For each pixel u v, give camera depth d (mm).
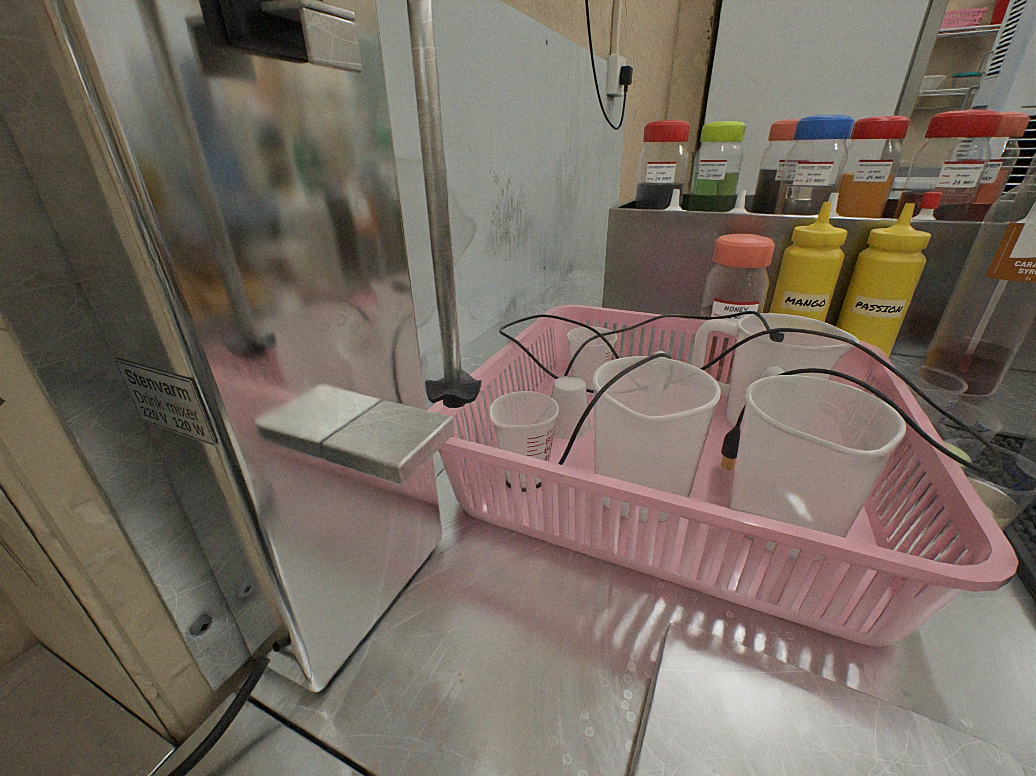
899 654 282
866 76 1634
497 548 360
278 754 239
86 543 195
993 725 247
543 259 976
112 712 258
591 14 990
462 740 244
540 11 776
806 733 222
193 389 168
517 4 704
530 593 324
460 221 658
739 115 1833
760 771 209
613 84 1150
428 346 641
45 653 289
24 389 169
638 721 251
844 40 1619
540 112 835
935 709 254
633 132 1515
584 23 963
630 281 799
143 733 249
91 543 197
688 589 325
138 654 224
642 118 1597
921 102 3320
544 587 328
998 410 536
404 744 242
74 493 188
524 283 906
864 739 220
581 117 1032
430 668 278
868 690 264
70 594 199
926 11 1518
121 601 212
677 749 217
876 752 215
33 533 184
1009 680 268
